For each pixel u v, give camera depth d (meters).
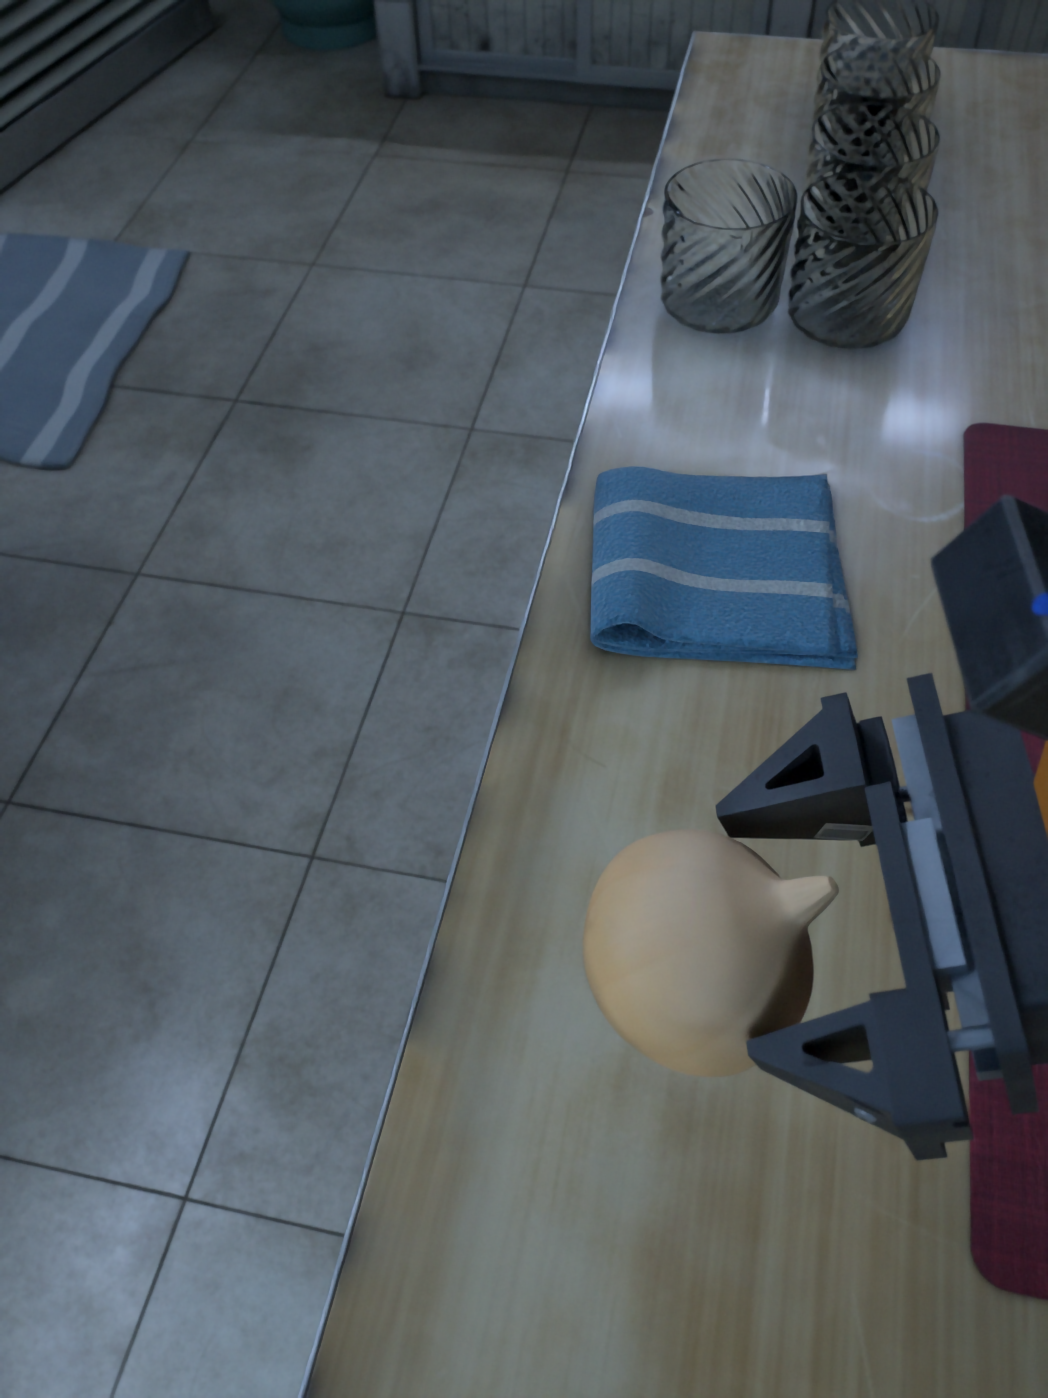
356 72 2.678
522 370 2.004
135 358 2.055
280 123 2.545
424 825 1.461
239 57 2.740
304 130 2.524
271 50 2.757
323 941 1.370
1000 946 0.290
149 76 2.666
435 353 2.039
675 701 0.622
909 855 0.312
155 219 2.326
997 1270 0.450
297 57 2.732
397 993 1.328
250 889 1.414
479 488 1.829
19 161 2.408
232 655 1.637
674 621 0.643
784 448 0.740
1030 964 0.289
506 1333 0.443
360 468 1.865
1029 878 0.299
